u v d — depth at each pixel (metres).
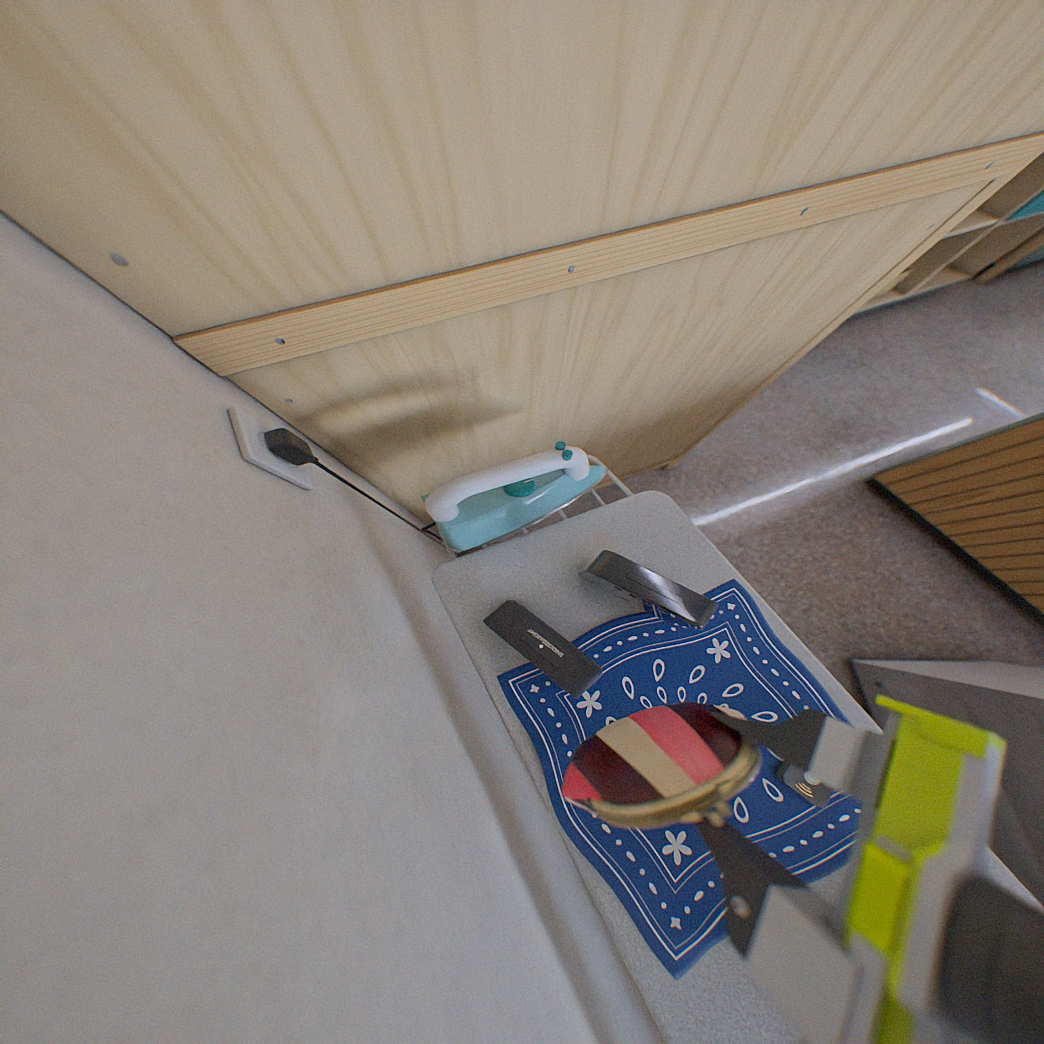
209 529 0.188
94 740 0.099
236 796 0.125
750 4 0.203
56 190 0.176
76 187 0.178
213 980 0.094
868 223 0.427
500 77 0.195
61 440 0.140
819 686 0.343
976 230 1.458
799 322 0.613
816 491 1.386
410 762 0.239
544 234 0.291
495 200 0.253
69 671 0.103
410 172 0.220
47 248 0.196
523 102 0.208
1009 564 1.115
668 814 0.159
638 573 0.317
